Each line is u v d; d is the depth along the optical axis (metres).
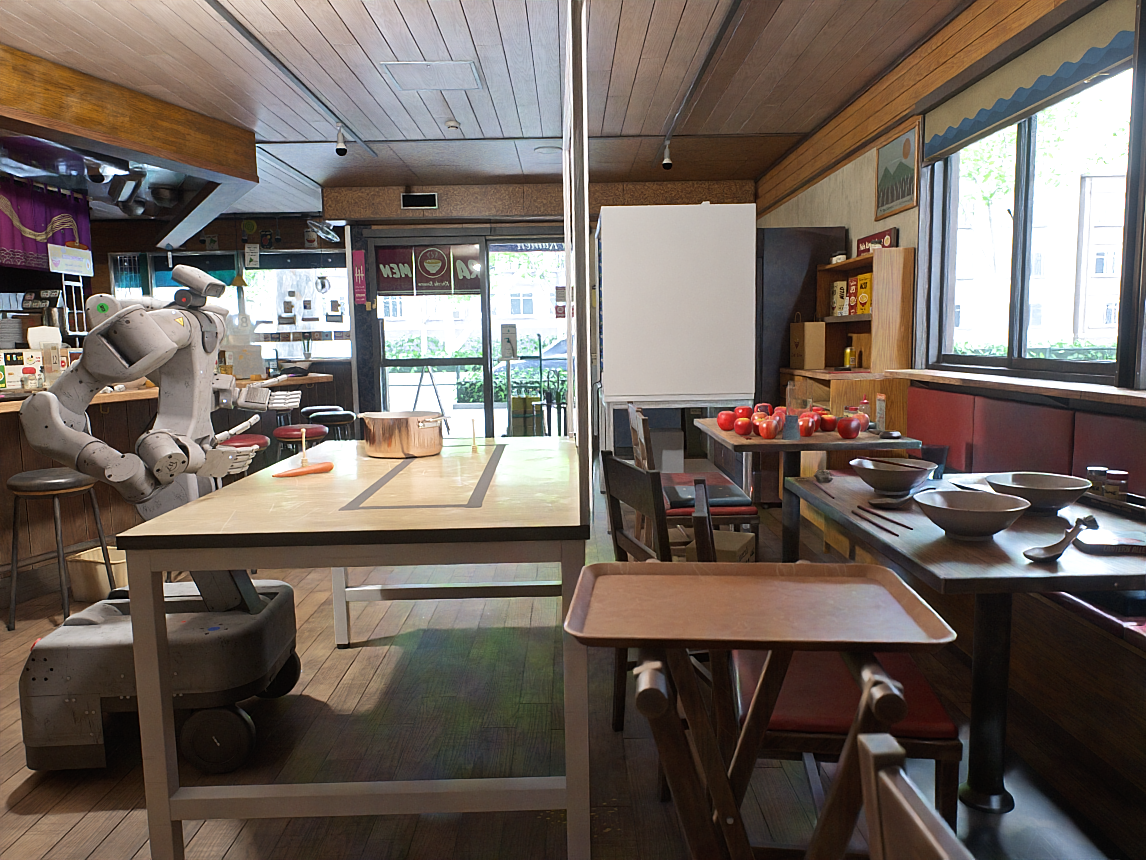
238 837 1.869
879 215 4.546
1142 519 1.741
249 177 5.440
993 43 3.323
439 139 5.772
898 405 4.184
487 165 6.676
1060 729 2.219
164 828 1.628
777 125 5.568
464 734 2.336
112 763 2.211
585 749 1.627
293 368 5.168
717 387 4.555
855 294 4.558
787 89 4.752
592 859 1.778
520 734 2.330
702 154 6.417
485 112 5.116
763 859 1.475
